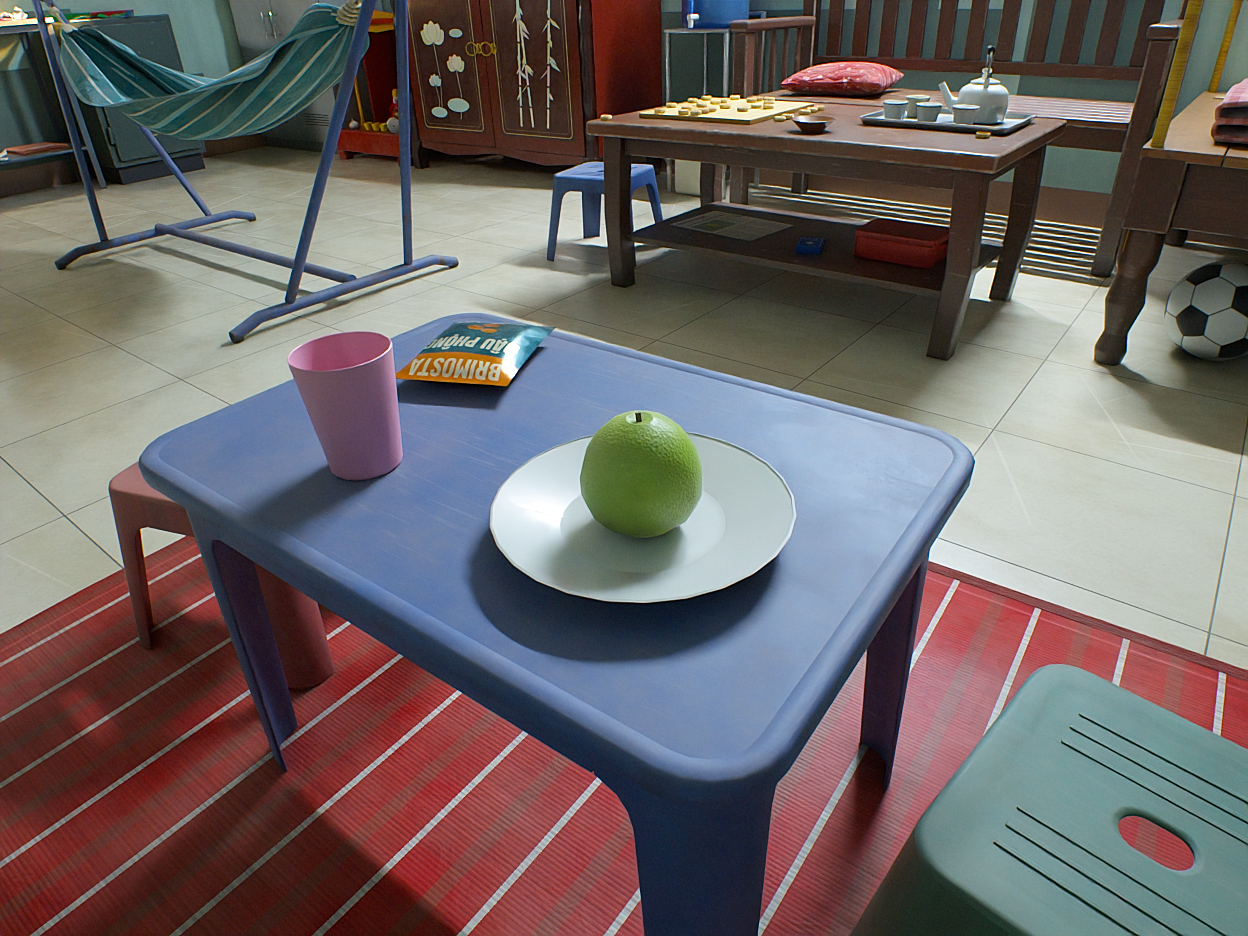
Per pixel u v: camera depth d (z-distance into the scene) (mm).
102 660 1011
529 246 2650
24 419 1648
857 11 2759
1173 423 1470
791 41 3027
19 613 1101
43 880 747
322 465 637
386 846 776
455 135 3727
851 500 569
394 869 755
